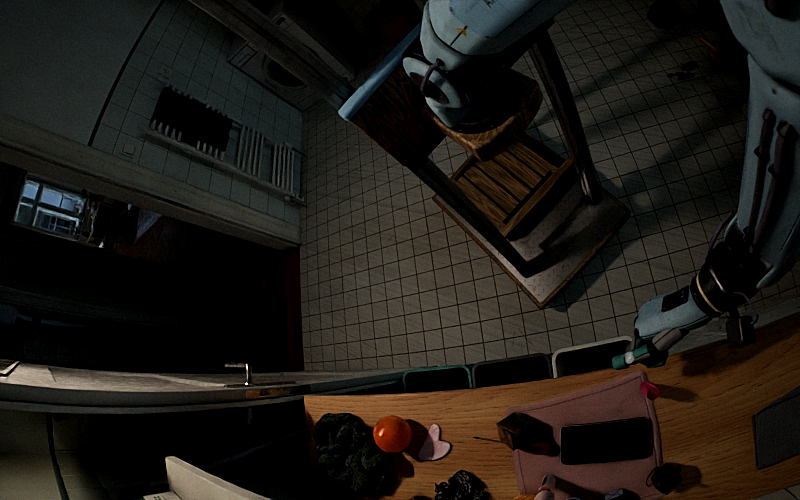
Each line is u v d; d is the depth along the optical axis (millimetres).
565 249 1235
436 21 277
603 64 1403
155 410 502
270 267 2490
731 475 284
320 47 2087
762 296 830
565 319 1327
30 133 873
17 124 804
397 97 532
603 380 461
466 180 1370
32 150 880
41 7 826
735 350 340
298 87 2381
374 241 1987
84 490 540
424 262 1775
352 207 2144
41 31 859
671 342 309
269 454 1216
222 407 630
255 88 2271
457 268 1665
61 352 2883
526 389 529
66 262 2266
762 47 67
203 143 1694
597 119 1393
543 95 1576
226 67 2039
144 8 1443
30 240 1947
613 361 373
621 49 1350
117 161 1273
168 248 3871
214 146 1736
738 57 933
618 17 1369
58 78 991
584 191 1163
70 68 1046
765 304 809
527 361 1373
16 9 702
